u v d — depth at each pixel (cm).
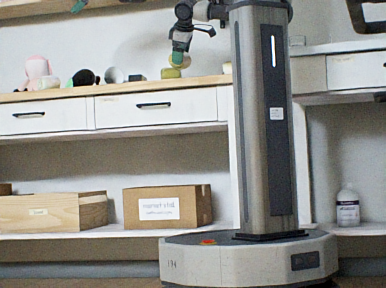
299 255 185.8
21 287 297.4
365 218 283.2
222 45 300.1
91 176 316.0
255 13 193.1
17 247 325.7
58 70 321.0
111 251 313.0
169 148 306.1
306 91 240.8
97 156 315.3
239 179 197.0
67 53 319.9
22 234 277.1
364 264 282.7
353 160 284.7
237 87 196.5
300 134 282.5
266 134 192.9
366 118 283.5
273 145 193.9
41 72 282.7
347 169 285.3
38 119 261.9
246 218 194.8
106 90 250.7
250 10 193.0
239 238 195.9
